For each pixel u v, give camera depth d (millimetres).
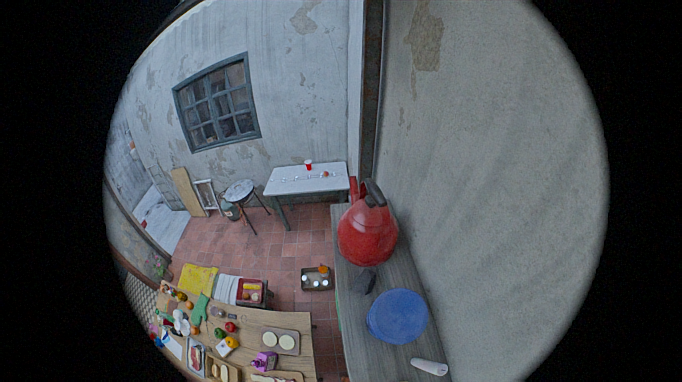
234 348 467
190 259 1440
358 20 689
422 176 341
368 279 327
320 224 2244
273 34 989
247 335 574
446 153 249
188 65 796
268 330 632
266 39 1004
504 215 137
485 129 155
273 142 1799
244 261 1662
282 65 1246
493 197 156
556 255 58
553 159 68
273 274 1601
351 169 1782
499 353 76
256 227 2111
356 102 1093
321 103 1614
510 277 114
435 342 219
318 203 2566
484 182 170
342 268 379
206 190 2000
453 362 156
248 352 482
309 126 1766
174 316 365
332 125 1809
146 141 1011
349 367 190
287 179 1803
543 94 60
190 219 2013
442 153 260
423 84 274
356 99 1081
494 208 154
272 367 431
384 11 335
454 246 236
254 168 1971
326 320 1264
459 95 187
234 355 426
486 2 57
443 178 265
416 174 368
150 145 1099
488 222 164
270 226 2152
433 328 248
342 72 1422
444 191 265
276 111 1564
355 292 331
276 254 1817
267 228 2119
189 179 1776
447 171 252
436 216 294
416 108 324
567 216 52
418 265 370
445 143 247
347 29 1107
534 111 79
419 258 366
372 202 331
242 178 2028
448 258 251
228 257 1653
